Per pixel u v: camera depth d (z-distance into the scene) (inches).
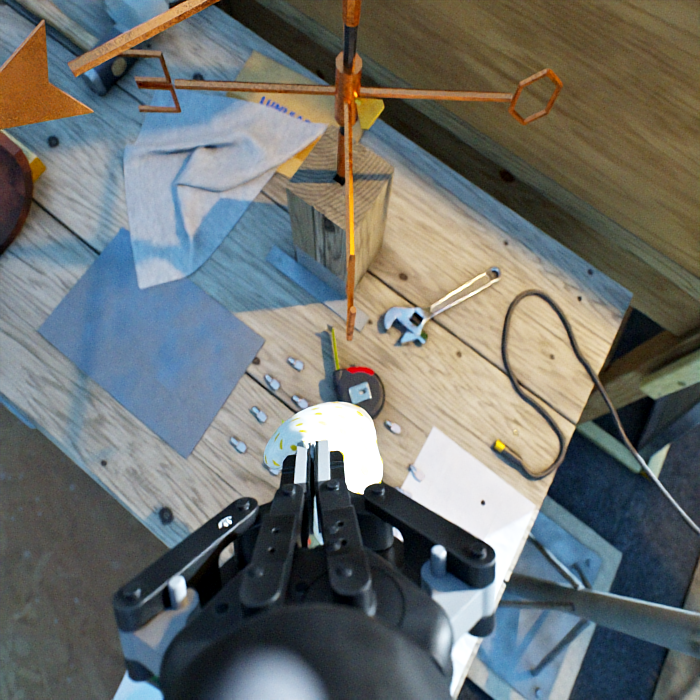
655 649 55.43
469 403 27.56
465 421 27.26
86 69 11.68
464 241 30.37
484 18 27.06
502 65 28.47
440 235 30.40
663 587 57.29
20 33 32.97
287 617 4.09
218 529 6.96
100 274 28.48
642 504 59.70
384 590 5.77
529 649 52.73
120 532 55.57
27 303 27.84
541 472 26.43
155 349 27.42
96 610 53.30
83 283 28.28
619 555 56.11
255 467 26.00
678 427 50.94
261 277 29.01
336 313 28.53
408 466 26.43
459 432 27.08
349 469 10.08
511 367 28.27
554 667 52.37
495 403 27.64
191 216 29.40
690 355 35.94
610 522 59.01
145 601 5.83
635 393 45.13
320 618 4.08
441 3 27.99
